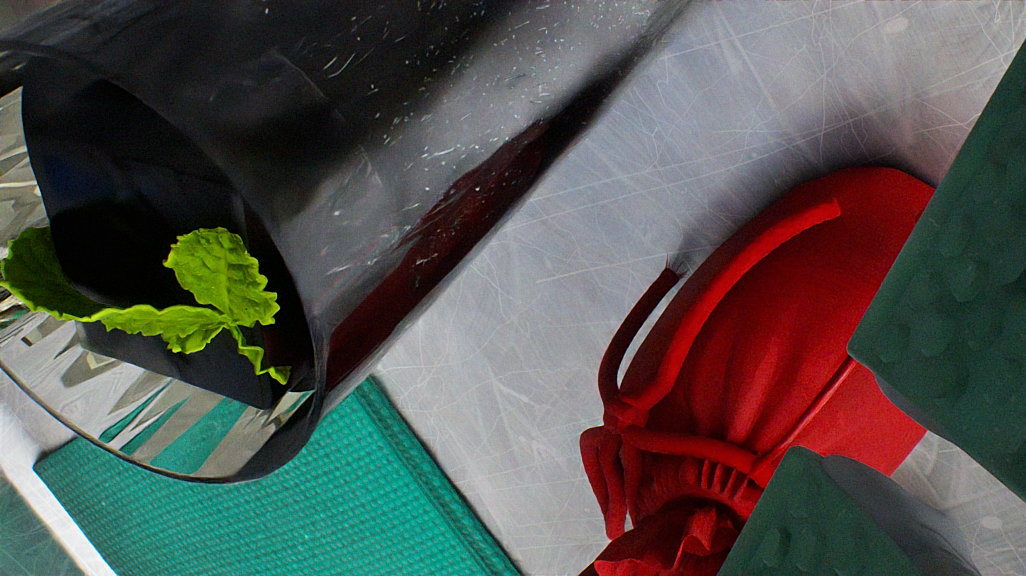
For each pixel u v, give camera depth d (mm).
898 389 87
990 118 89
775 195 271
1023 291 79
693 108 268
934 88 243
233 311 149
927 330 85
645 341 269
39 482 464
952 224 88
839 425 227
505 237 311
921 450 289
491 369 338
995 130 89
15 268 156
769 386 230
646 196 286
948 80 241
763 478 224
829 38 247
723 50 258
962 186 89
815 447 229
